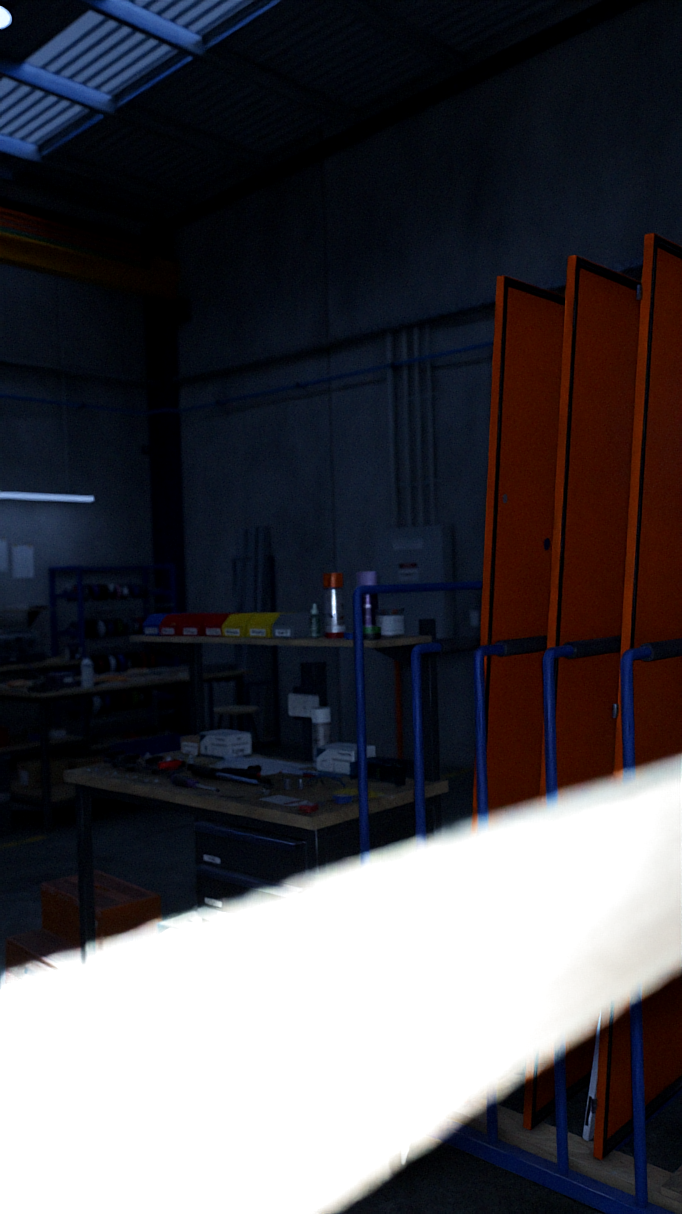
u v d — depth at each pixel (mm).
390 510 8645
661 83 6909
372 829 2988
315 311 9144
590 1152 2324
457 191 8060
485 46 7837
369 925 234
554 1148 2344
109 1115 185
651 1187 2187
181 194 10127
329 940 224
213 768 3311
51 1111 175
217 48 7566
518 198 7689
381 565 8552
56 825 6648
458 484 8159
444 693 8333
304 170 9169
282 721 9636
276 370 9509
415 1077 256
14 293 9469
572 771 2471
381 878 251
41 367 9544
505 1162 2372
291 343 9363
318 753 3341
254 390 9721
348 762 3258
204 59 7498
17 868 5649
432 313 8145
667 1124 2836
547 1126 2437
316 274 9119
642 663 2290
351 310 8855
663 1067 2549
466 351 8059
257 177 9524
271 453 9597
